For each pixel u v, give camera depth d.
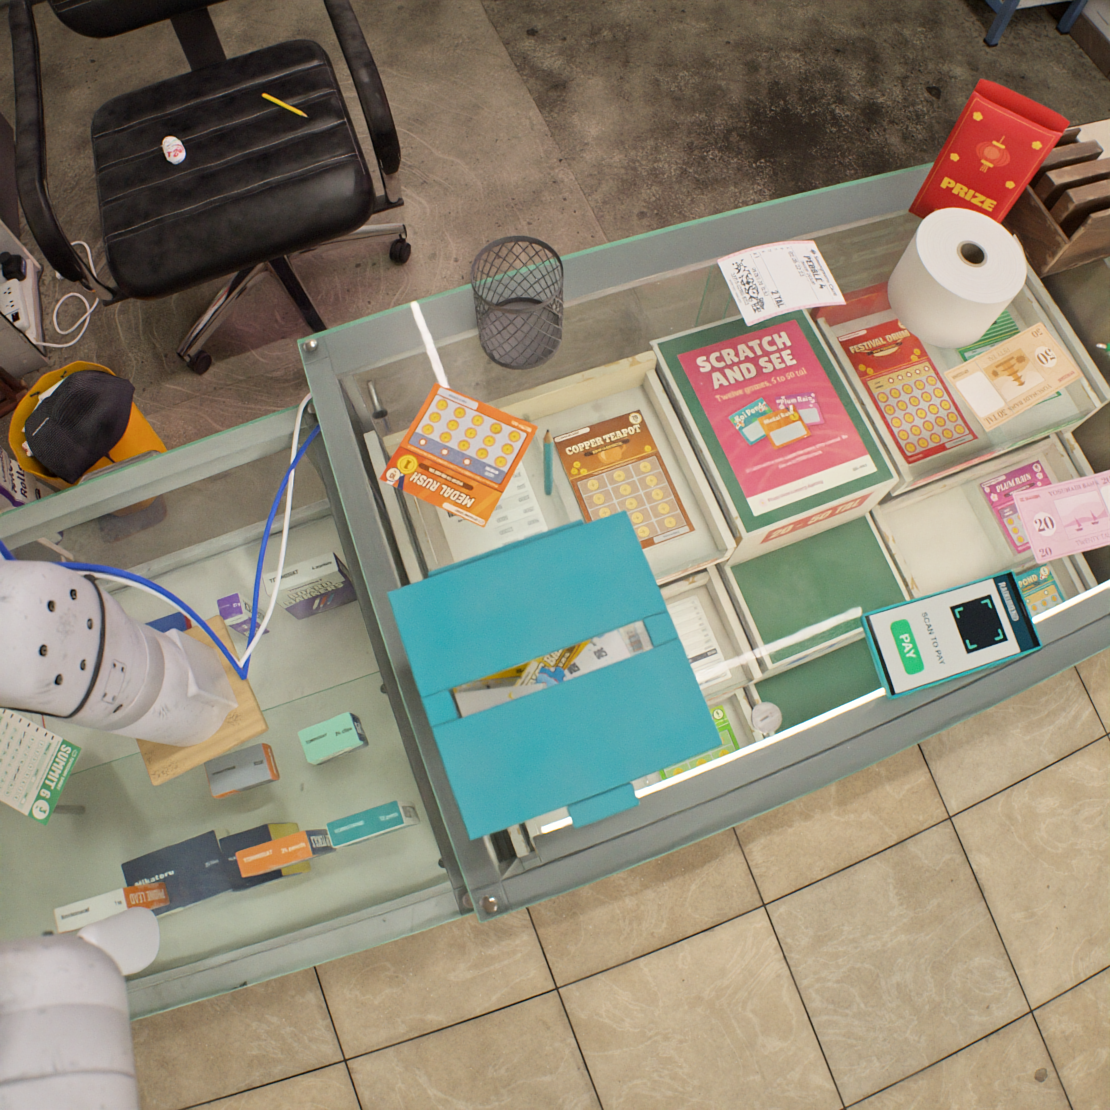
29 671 0.436
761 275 0.771
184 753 0.720
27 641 0.432
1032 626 0.654
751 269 0.774
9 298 1.749
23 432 1.464
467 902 0.691
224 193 1.348
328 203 1.351
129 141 1.392
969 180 0.734
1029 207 0.762
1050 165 0.745
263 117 1.414
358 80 1.195
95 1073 0.270
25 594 0.438
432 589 0.494
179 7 1.400
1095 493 0.705
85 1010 0.284
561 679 0.591
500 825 0.448
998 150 0.688
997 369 0.749
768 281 0.768
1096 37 2.117
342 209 1.356
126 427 1.399
